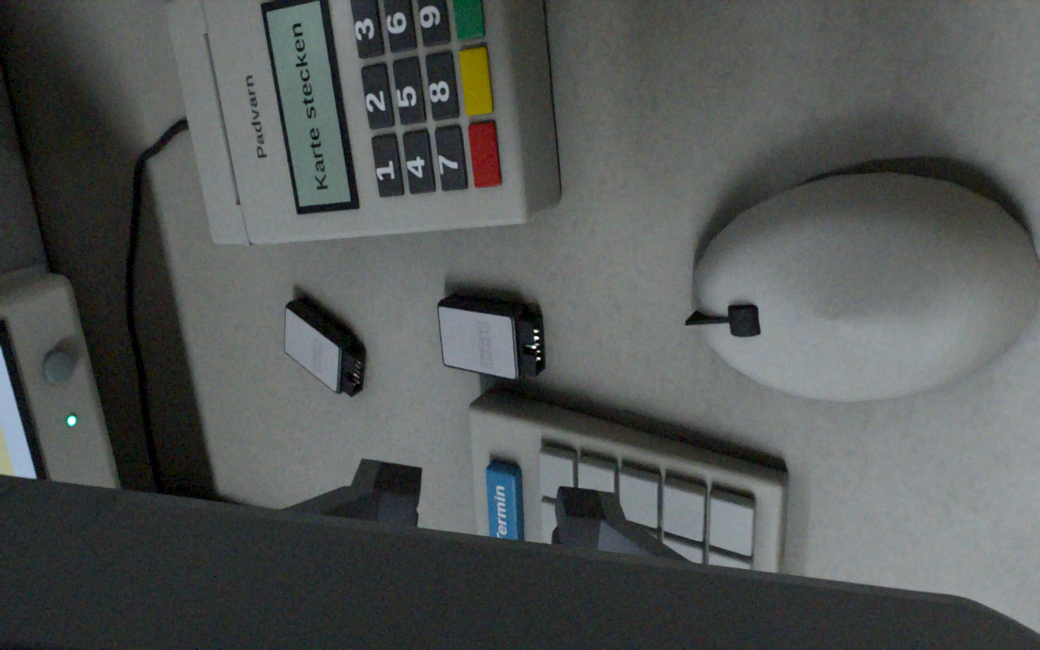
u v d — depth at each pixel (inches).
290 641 3.53
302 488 17.90
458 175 10.83
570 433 11.94
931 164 8.72
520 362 12.52
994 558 9.41
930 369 8.28
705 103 10.05
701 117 10.13
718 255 9.62
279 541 4.29
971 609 4.94
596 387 12.25
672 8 9.98
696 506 10.82
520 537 12.80
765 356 9.24
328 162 11.55
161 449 21.51
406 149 11.01
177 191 17.73
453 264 13.35
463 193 10.97
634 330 11.57
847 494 10.29
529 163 10.77
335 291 15.38
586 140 11.21
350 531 4.52
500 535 12.87
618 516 6.31
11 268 21.60
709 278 9.69
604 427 11.94
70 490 4.43
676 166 10.51
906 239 8.06
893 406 9.65
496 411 12.64
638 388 11.79
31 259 22.04
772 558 10.71
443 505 15.15
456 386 14.08
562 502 6.60
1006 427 8.96
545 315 12.47
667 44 10.14
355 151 11.41
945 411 9.31
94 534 4.05
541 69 10.95
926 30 8.41
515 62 10.36
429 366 14.36
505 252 12.62
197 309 18.54
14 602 3.45
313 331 15.35
